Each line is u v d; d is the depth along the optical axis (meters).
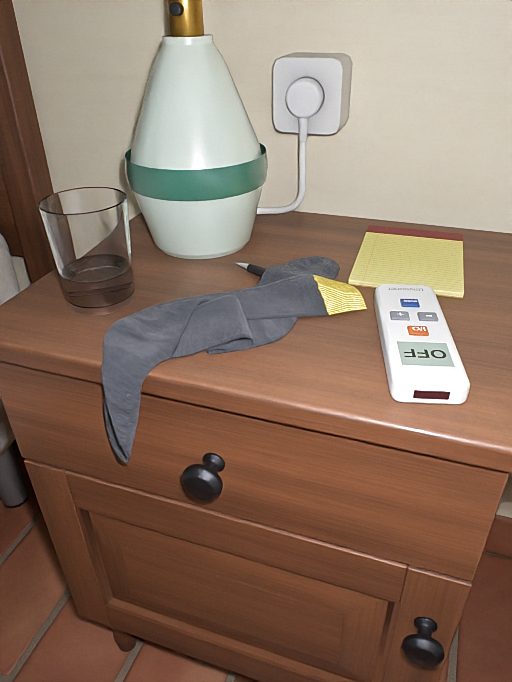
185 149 0.503
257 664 0.607
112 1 0.663
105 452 0.491
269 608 0.539
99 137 0.767
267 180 0.718
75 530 0.584
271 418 0.383
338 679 0.575
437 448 0.348
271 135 0.685
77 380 0.451
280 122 0.623
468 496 0.376
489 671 0.765
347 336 0.441
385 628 0.499
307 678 0.586
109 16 0.674
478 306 0.479
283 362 0.412
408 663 0.507
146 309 0.480
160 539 0.549
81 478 0.527
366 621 0.504
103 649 0.801
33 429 0.511
